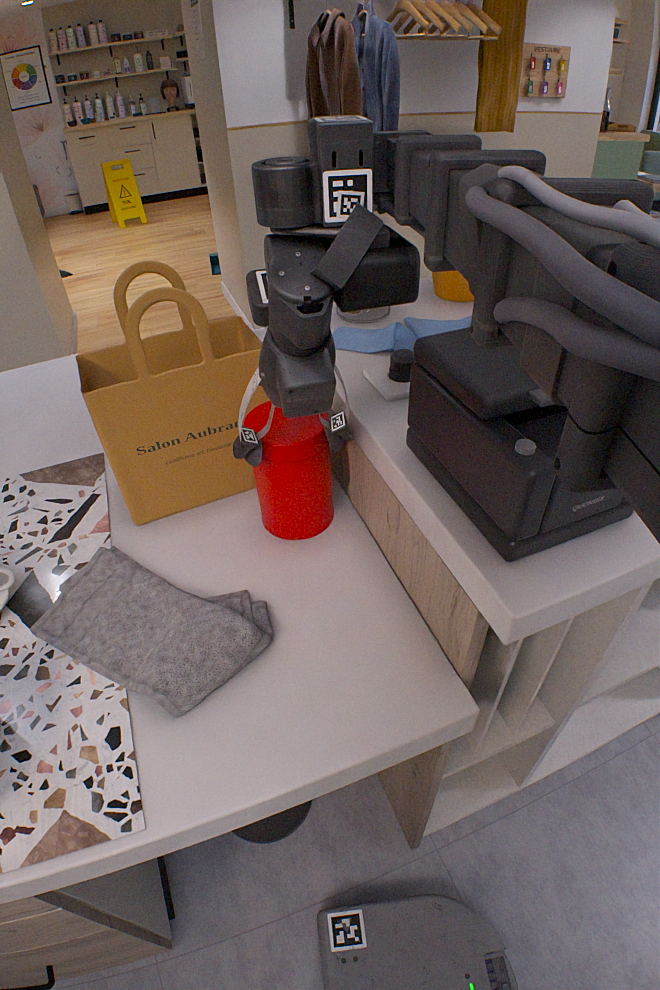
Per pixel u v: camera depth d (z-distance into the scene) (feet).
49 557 2.216
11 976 2.268
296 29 6.482
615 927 2.924
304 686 1.747
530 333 0.491
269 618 1.956
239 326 2.376
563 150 9.001
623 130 9.689
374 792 3.696
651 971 2.675
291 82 6.909
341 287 1.060
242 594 2.019
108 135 16.765
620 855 3.255
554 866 3.248
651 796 3.527
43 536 2.314
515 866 3.270
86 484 2.580
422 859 3.344
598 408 0.364
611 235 0.400
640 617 3.075
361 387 2.206
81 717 1.669
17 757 1.562
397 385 2.162
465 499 1.546
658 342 0.276
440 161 0.675
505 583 1.406
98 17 15.174
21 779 1.510
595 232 0.406
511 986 2.495
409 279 1.090
